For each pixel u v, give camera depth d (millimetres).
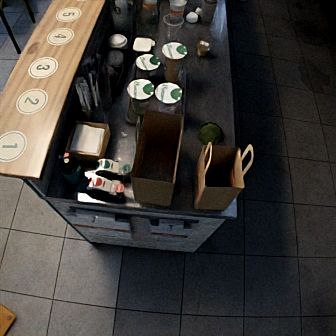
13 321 1433
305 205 1939
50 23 1036
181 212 915
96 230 1150
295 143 2180
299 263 1744
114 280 1616
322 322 1575
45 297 1528
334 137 2252
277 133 2208
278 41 2782
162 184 757
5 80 2249
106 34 1212
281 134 2208
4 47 2441
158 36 1296
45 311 1492
